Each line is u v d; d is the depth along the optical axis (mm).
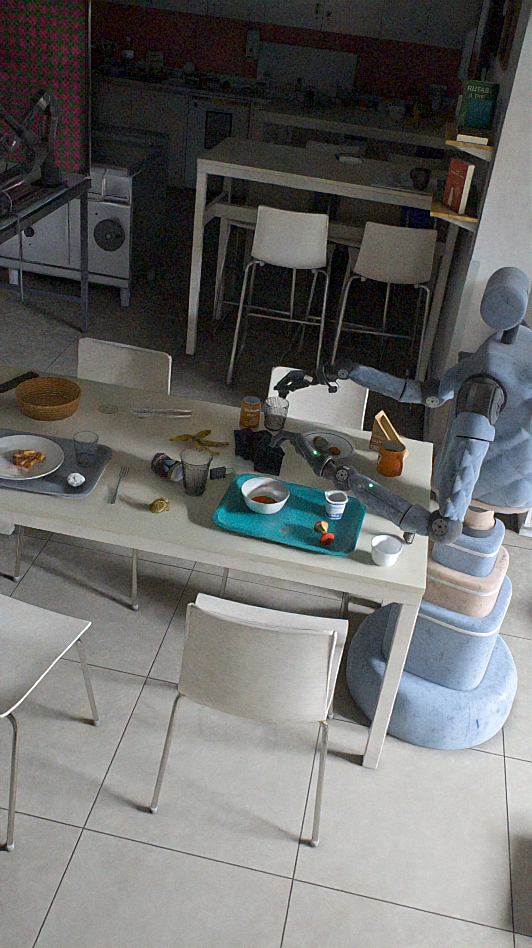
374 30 7337
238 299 5920
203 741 2746
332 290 6252
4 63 4545
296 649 2078
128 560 3462
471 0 7090
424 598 2727
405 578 2351
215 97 7584
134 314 5524
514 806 2659
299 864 2422
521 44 3412
